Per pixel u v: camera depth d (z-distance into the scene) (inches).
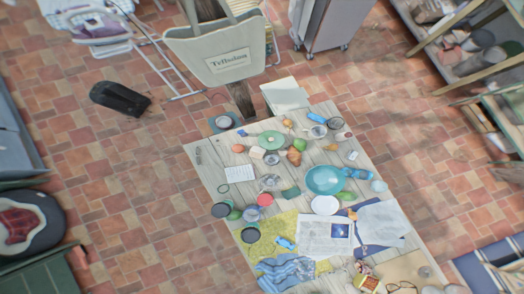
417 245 35.11
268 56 70.07
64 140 63.64
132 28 69.17
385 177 66.62
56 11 25.34
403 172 67.09
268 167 35.66
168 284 59.85
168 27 69.78
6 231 54.53
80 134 64.07
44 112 64.43
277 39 70.99
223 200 33.33
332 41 63.33
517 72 63.02
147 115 65.73
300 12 51.70
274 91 47.43
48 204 57.93
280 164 35.82
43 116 64.26
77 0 31.39
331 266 33.92
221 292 60.20
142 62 67.85
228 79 29.69
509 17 58.36
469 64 57.35
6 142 54.52
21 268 48.16
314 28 56.54
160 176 63.55
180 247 61.25
